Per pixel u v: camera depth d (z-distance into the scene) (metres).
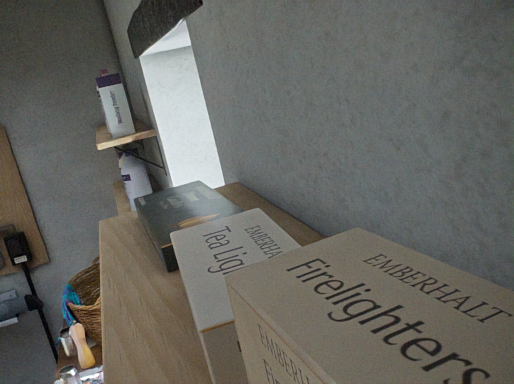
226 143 0.872
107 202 3.136
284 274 0.200
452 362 0.128
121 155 2.425
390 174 0.374
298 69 0.484
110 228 0.750
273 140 0.618
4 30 2.823
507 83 0.245
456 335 0.139
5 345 3.114
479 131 0.272
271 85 0.569
